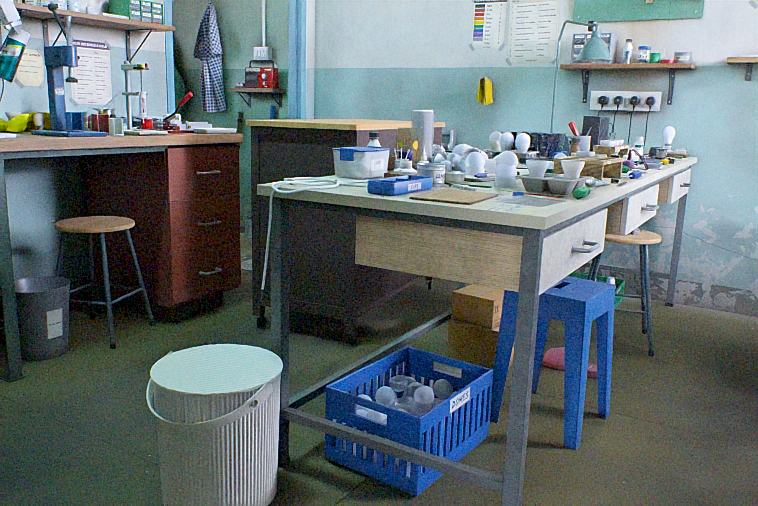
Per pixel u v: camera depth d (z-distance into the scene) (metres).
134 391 2.209
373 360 2.134
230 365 1.596
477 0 3.734
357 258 1.556
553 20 3.533
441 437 1.702
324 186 1.564
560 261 1.438
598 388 2.134
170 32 3.362
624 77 3.394
